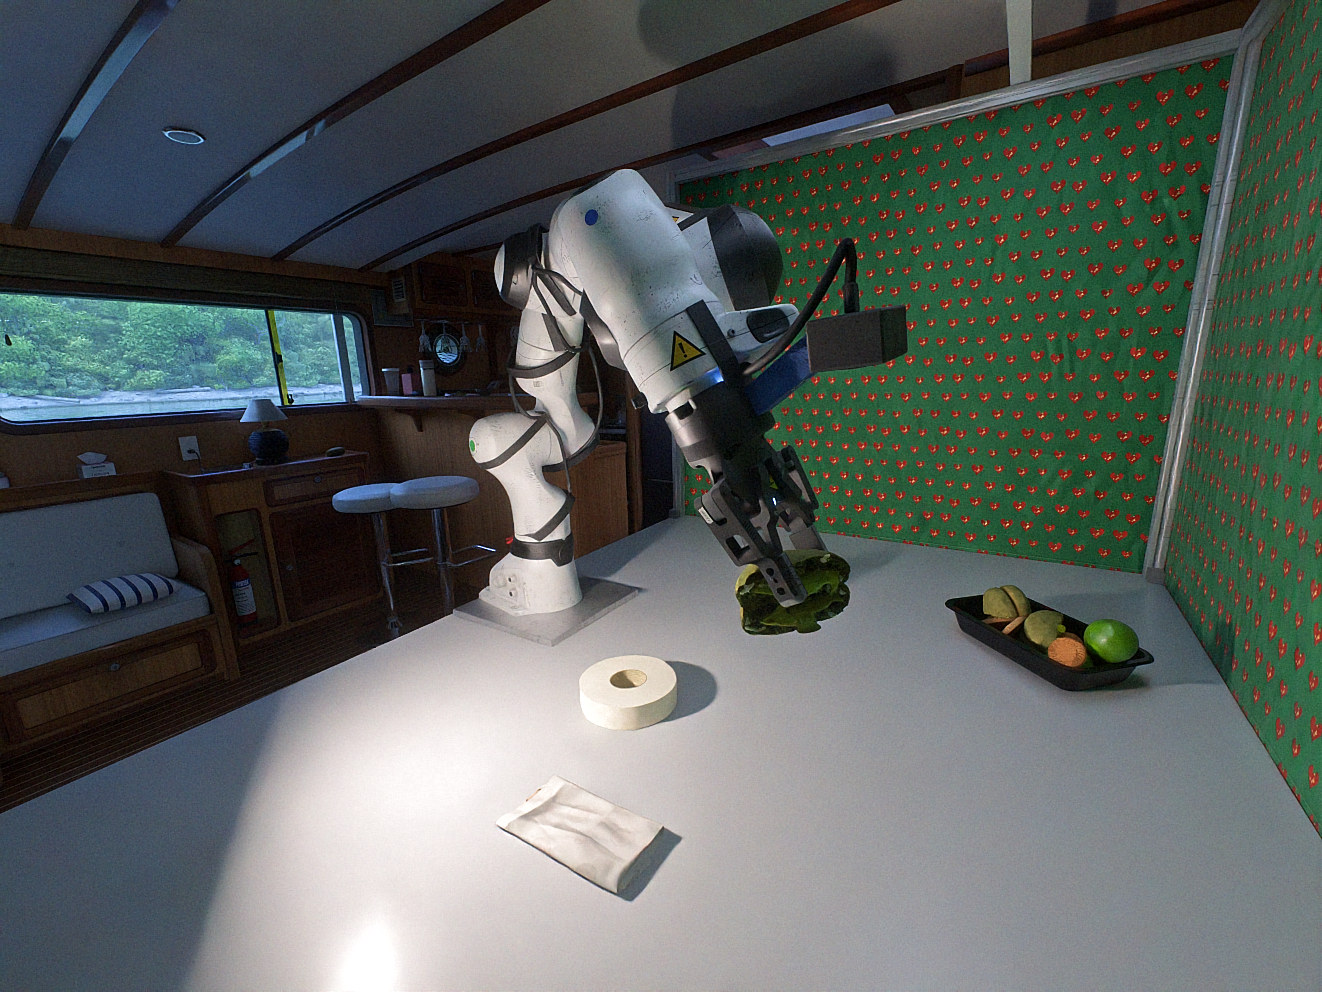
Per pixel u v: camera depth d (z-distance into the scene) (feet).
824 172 4.646
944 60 4.719
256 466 9.207
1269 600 2.343
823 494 5.210
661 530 5.521
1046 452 4.214
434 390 9.702
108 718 7.244
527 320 3.055
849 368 1.126
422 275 11.043
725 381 1.312
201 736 2.500
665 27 4.154
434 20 3.994
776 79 4.950
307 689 2.857
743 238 1.542
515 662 3.065
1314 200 2.360
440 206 8.074
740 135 5.991
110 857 1.871
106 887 1.759
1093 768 2.146
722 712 2.564
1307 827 1.852
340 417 10.971
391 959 1.516
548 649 3.199
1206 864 1.728
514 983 1.447
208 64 4.444
